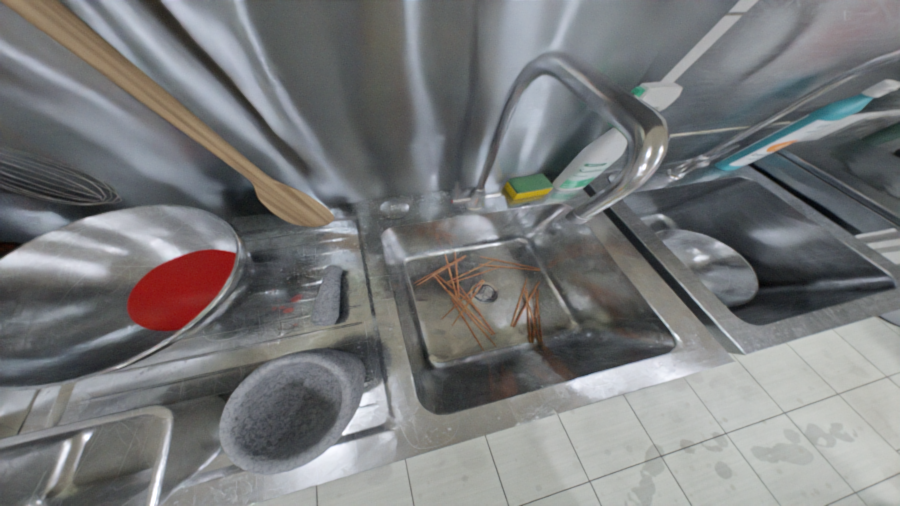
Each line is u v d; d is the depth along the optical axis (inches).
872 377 43.97
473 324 25.30
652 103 13.23
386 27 8.69
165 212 13.85
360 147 14.25
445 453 35.81
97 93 8.87
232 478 11.01
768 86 16.78
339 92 10.70
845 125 25.97
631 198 24.67
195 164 13.00
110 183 13.09
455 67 10.66
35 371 9.72
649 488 34.63
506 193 21.63
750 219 25.83
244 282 12.89
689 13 10.42
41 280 12.26
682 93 15.69
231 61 8.75
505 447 36.46
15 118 9.13
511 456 35.93
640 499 33.97
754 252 26.32
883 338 48.02
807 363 44.86
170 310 14.14
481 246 30.43
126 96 9.16
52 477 10.63
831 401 41.59
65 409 12.31
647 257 19.73
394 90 11.14
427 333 24.59
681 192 26.26
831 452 37.74
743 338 15.79
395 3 8.08
